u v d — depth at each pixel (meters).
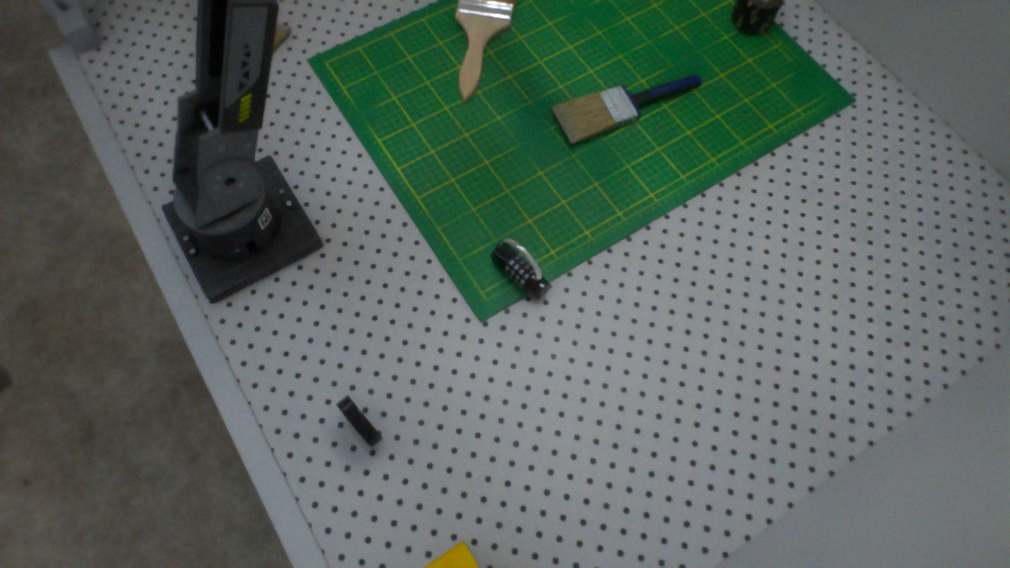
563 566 0.640
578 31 0.909
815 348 0.737
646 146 0.836
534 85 0.870
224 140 0.606
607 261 0.773
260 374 0.708
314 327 0.731
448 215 0.788
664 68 0.887
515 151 0.827
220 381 0.707
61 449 1.420
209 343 0.723
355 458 0.676
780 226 0.798
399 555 0.640
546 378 0.715
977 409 0.555
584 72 0.881
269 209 0.727
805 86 0.882
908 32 0.849
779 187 0.821
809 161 0.837
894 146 0.850
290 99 0.854
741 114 0.860
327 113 0.847
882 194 0.821
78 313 1.544
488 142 0.832
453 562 0.589
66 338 1.519
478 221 0.786
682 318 0.747
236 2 0.500
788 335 0.742
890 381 0.724
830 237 0.794
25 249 1.605
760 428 0.699
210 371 0.711
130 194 0.795
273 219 0.741
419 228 0.780
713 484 0.675
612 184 0.812
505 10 0.907
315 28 0.903
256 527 1.368
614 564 0.642
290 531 0.649
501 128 0.841
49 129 1.745
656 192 0.809
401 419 0.693
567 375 0.717
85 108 0.843
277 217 0.754
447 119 0.844
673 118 0.855
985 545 0.312
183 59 0.875
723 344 0.736
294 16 0.910
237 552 1.348
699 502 0.668
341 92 0.857
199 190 0.637
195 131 0.636
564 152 0.829
